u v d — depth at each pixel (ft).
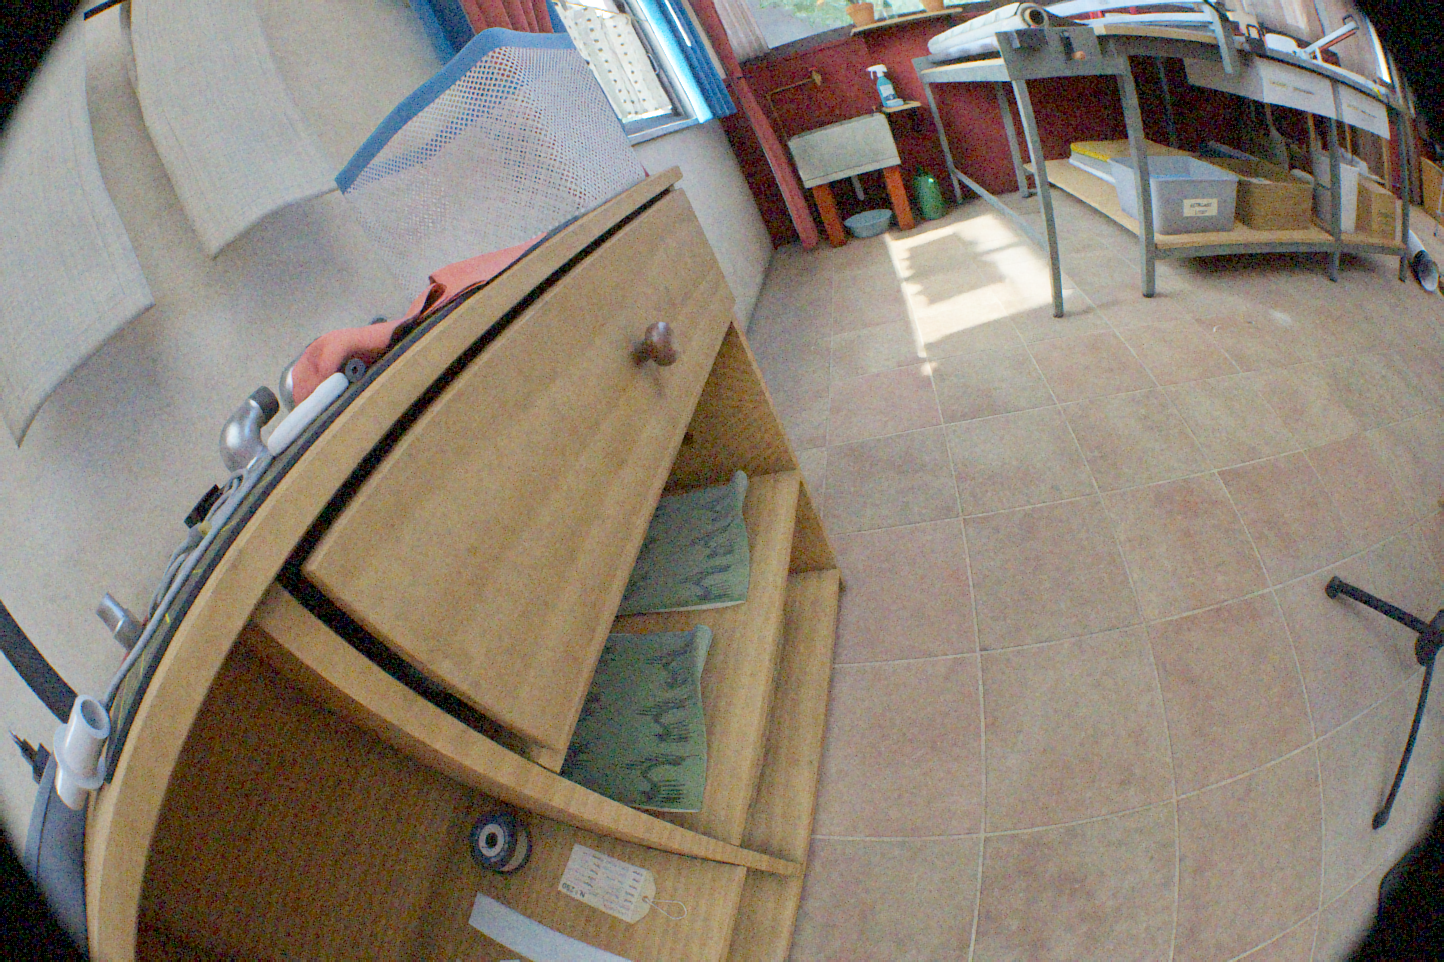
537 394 0.812
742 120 7.535
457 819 1.674
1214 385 2.616
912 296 5.531
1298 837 0.586
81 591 0.556
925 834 1.794
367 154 1.047
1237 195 2.711
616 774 1.552
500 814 1.574
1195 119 4.497
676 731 1.600
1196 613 1.783
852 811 2.034
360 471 1.535
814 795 1.972
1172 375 2.920
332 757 1.274
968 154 6.987
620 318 1.084
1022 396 3.576
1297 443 1.857
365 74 1.637
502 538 0.697
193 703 0.259
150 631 0.347
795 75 6.736
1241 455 2.143
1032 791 1.699
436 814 1.591
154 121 0.513
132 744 0.172
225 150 0.843
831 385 4.808
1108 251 4.582
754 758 1.475
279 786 1.030
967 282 5.284
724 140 7.612
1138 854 1.179
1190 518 2.147
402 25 1.778
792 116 7.311
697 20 6.248
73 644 0.473
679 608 2.055
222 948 0.437
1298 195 2.007
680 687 1.716
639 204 1.284
